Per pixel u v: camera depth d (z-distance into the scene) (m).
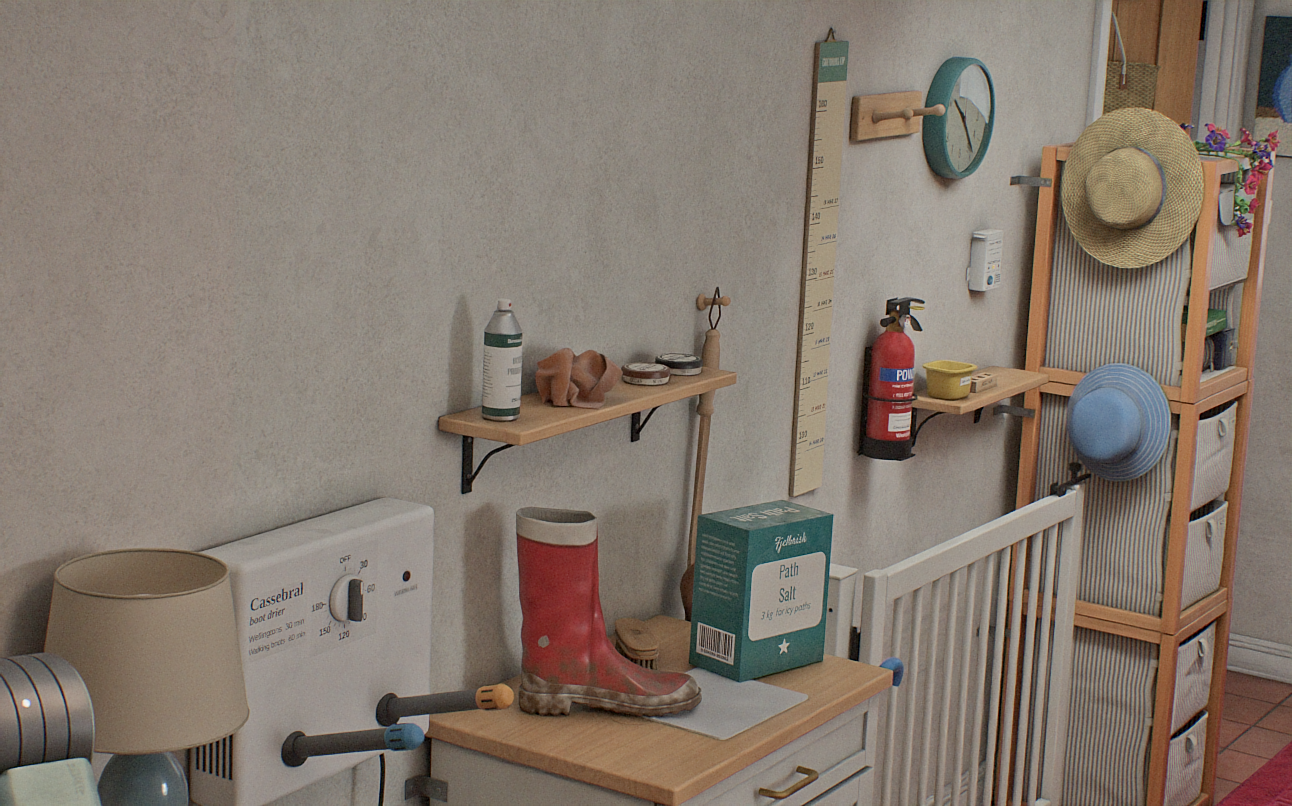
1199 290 4.596
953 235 4.547
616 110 3.473
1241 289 5.935
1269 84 5.796
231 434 2.860
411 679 3.094
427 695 3.011
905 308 4.263
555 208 3.376
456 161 3.160
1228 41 5.761
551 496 3.483
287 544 2.871
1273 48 5.776
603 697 3.309
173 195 2.712
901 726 4.692
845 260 4.176
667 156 3.614
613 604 3.681
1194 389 4.634
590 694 3.306
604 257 3.506
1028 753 4.998
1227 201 4.634
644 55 3.515
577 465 3.530
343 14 2.917
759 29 3.793
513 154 3.268
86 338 2.631
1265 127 5.818
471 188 3.198
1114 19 5.604
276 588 2.831
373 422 3.093
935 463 4.639
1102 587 4.840
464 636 3.347
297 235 2.907
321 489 3.023
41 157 2.534
